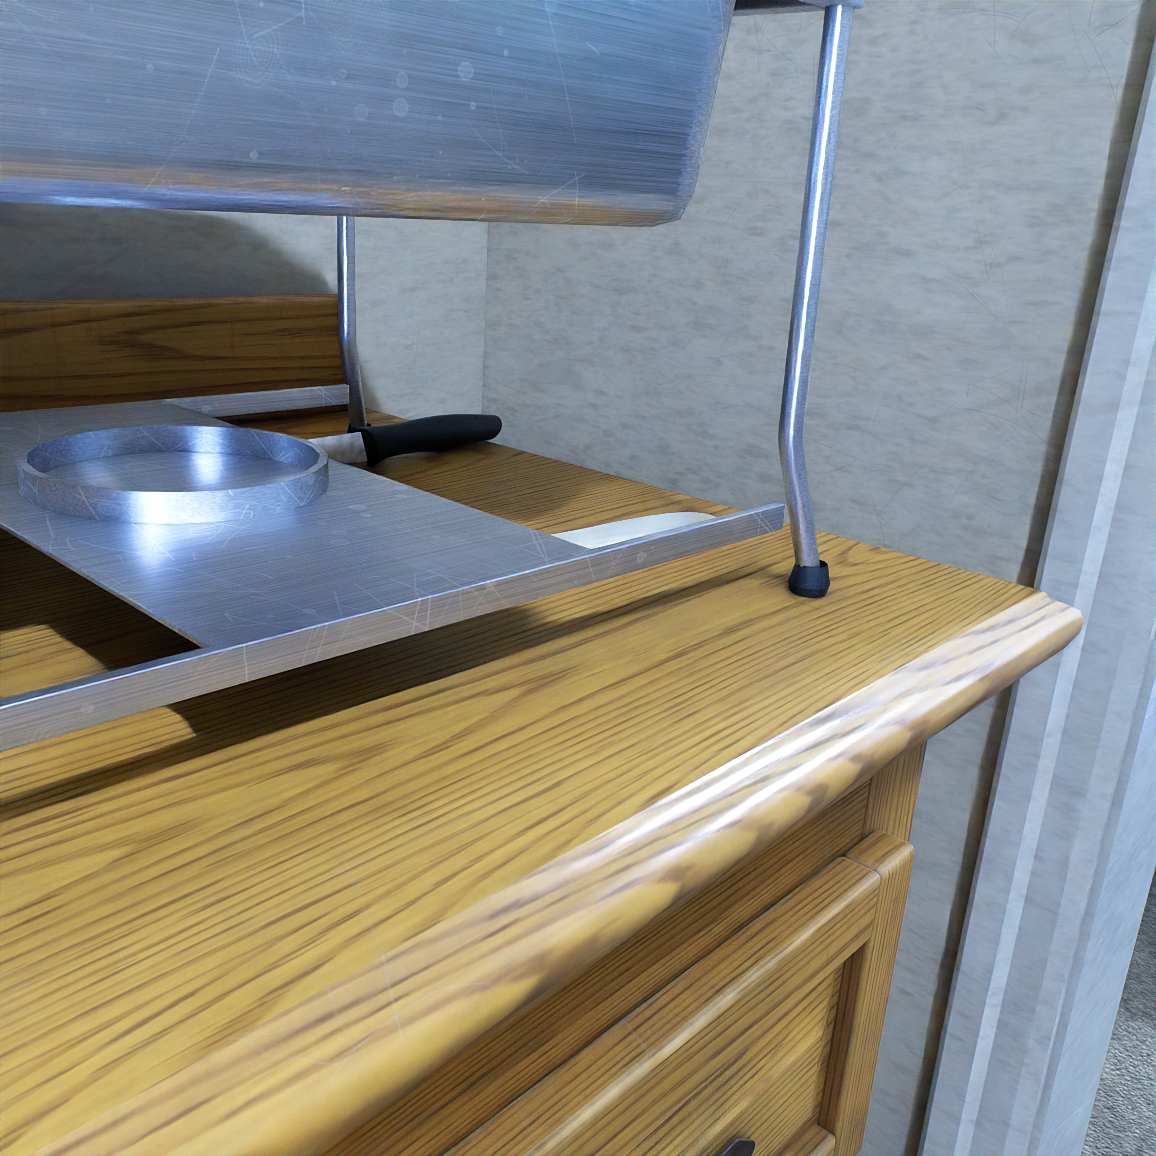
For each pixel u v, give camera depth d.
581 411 0.784
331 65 0.267
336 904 0.234
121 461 0.418
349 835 0.259
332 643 0.286
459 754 0.298
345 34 0.267
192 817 0.262
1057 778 0.602
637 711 0.330
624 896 0.257
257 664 0.271
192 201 0.260
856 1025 0.458
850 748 0.333
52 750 0.287
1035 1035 0.643
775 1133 0.423
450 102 0.294
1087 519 0.560
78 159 0.236
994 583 0.466
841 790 0.330
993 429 0.597
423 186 0.299
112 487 0.348
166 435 0.434
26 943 0.217
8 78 0.221
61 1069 0.188
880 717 0.350
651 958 0.354
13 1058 0.190
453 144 0.299
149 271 0.633
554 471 0.600
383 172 0.287
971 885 0.647
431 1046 0.215
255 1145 0.189
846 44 0.370
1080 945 0.624
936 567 0.482
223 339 0.632
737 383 0.695
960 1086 0.677
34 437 0.444
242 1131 0.188
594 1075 0.324
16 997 0.204
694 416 0.722
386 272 0.752
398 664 0.350
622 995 0.347
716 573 0.455
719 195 0.677
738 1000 0.364
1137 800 0.617
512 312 0.808
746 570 0.461
